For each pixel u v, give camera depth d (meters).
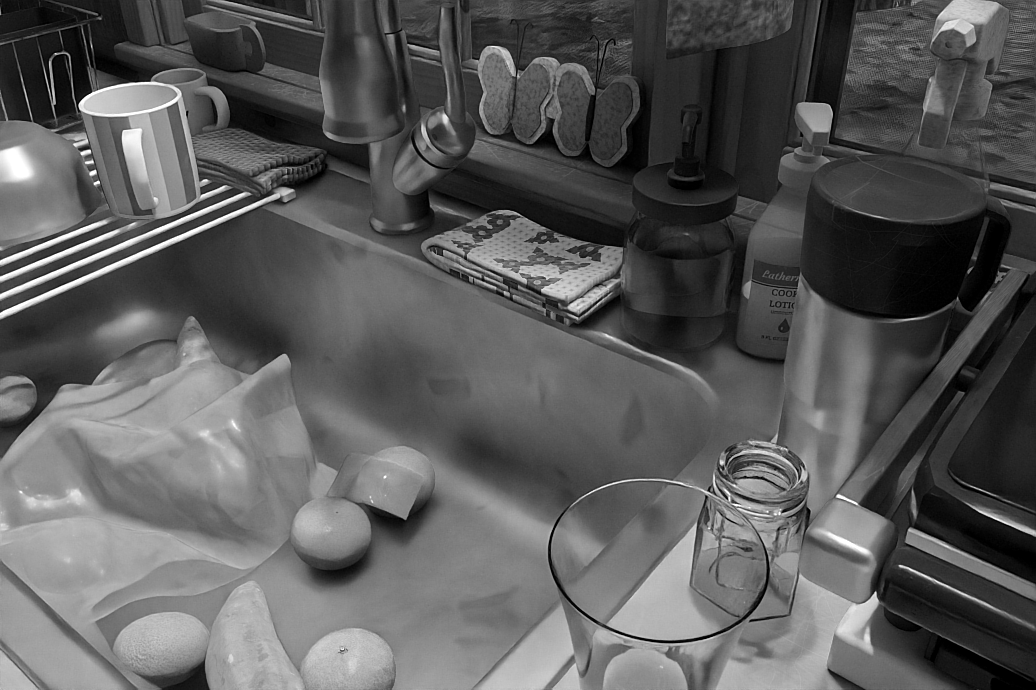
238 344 1.067
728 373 0.682
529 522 0.838
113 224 1.079
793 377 0.523
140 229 1.091
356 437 0.943
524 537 0.826
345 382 0.972
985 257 0.480
